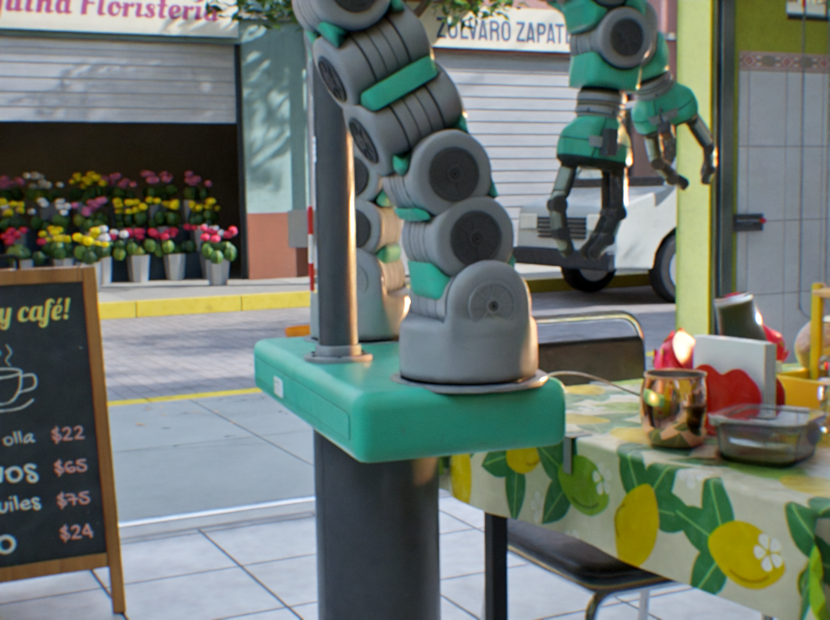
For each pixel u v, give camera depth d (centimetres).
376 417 130.3
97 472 315.7
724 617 302.5
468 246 132.9
